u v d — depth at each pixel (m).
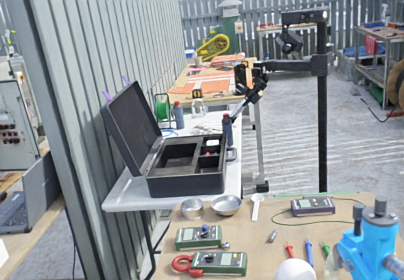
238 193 1.596
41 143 4.814
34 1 1.283
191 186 1.594
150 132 1.939
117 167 1.921
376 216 0.724
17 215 1.520
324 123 1.849
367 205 1.260
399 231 2.392
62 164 1.526
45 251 2.646
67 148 1.527
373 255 0.741
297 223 1.214
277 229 1.198
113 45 2.002
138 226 2.177
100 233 1.658
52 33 1.383
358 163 3.300
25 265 2.526
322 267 1.018
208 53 5.973
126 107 1.749
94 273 1.723
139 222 2.200
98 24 1.820
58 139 1.486
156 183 1.603
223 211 1.267
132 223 2.079
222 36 5.856
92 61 1.717
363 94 5.105
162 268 1.091
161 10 3.221
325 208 1.229
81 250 1.681
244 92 1.935
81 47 1.614
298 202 1.273
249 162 3.579
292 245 1.117
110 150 1.870
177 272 1.068
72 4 1.562
